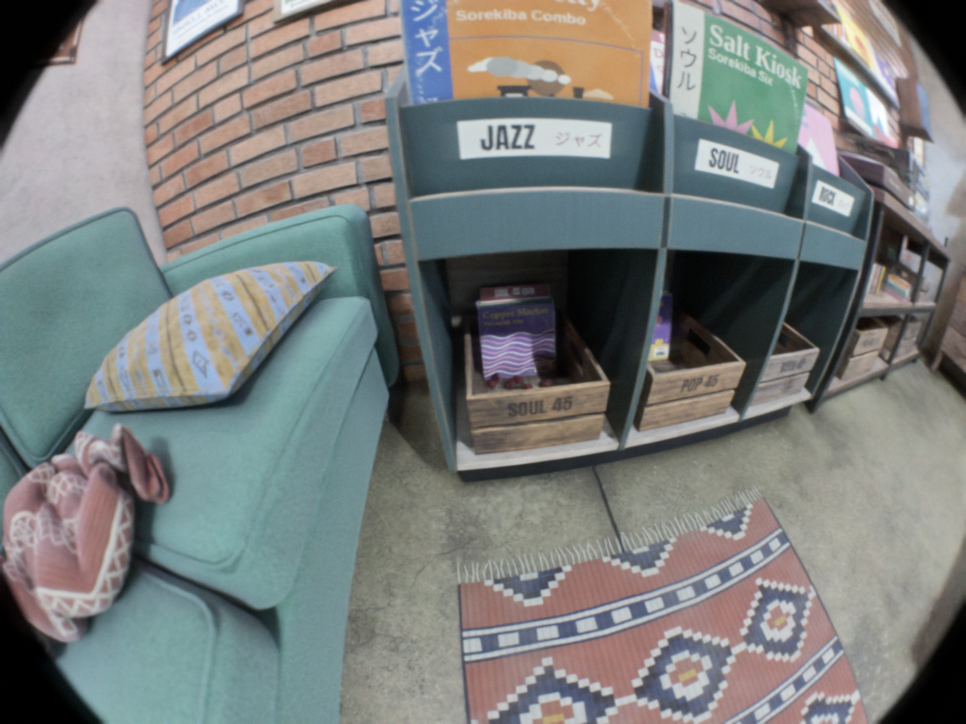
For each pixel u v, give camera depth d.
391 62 0.544
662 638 0.365
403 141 0.328
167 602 0.112
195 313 0.296
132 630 0.070
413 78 0.288
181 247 0.706
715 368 0.575
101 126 0.252
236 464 0.240
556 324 0.867
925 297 0.532
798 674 0.186
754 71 0.245
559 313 0.845
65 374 0.218
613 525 0.589
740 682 0.237
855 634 0.171
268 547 0.206
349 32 0.472
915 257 0.824
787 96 0.258
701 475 0.652
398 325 0.944
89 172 0.280
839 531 0.392
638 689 0.295
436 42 0.257
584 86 0.307
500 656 0.385
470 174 0.381
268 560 0.201
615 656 0.358
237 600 0.177
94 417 0.273
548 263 0.862
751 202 0.408
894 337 0.745
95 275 0.295
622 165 0.379
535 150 0.363
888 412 0.610
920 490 0.306
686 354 0.807
